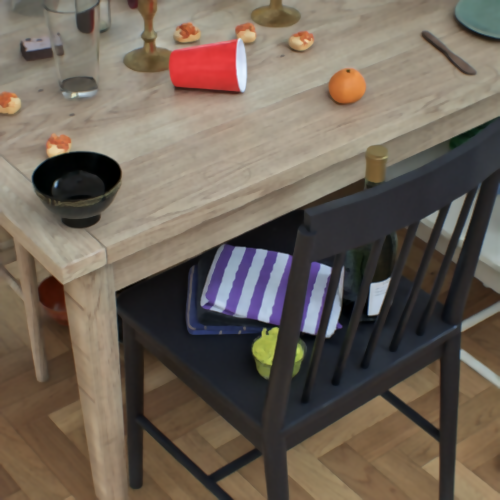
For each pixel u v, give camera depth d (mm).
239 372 1794
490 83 1921
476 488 2200
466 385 2425
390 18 2104
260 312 1844
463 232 2082
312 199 1857
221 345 1843
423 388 2419
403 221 1530
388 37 2043
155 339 1860
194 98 1871
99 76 1930
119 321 2486
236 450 2282
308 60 1974
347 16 2109
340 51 2000
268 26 2075
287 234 2077
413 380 2438
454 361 1923
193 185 1673
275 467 1733
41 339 2375
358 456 2268
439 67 1956
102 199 1538
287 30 2063
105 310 1662
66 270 1530
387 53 1995
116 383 1756
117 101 1864
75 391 2413
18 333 2558
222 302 1847
